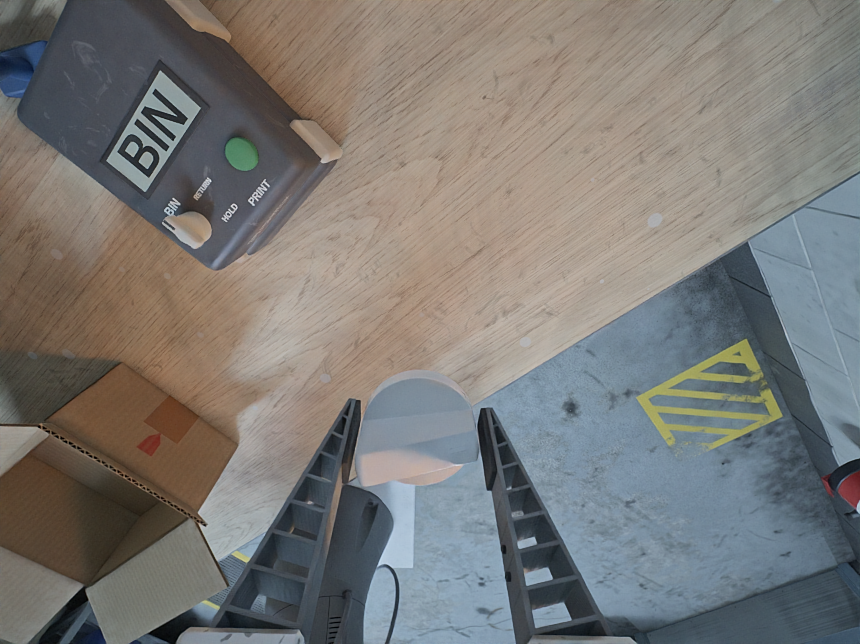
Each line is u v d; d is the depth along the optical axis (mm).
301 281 442
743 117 365
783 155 381
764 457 1794
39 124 270
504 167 385
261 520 644
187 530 461
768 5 326
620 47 339
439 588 2304
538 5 325
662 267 436
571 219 410
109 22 243
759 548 2125
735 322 1457
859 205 699
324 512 113
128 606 502
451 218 409
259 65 345
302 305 457
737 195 399
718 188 395
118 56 251
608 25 332
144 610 492
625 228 415
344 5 325
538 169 386
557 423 1692
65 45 249
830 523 2024
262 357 491
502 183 393
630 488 1892
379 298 453
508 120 366
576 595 104
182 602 469
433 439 140
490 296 452
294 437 556
